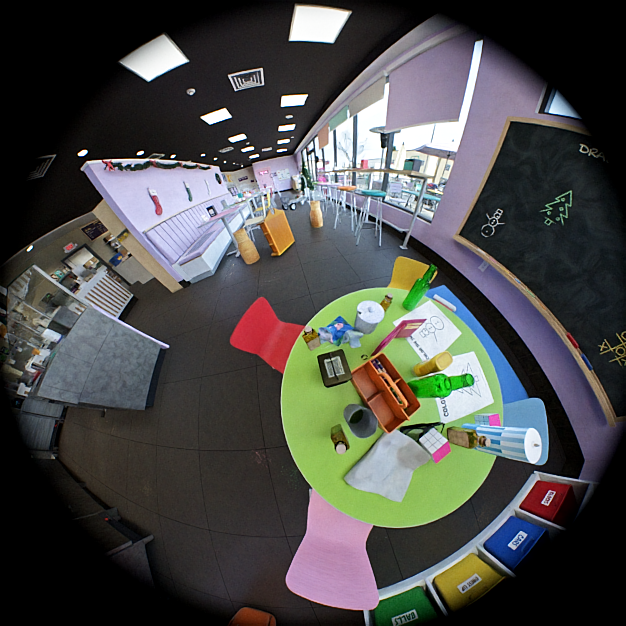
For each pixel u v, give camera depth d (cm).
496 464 30.7
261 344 66.8
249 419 72.2
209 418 70.9
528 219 36.2
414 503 15.9
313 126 248.7
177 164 118.1
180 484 38.6
